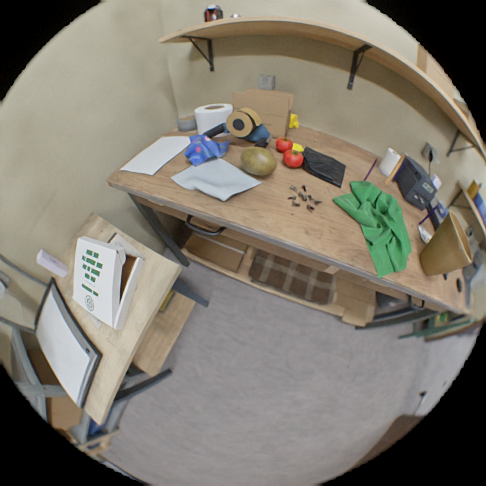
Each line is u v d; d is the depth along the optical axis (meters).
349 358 0.719
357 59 0.219
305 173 0.394
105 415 0.135
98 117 0.398
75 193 0.453
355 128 0.493
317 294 0.858
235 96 0.426
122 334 0.305
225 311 1.012
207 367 0.793
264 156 0.329
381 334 0.753
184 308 0.864
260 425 0.509
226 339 0.904
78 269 0.325
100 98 0.349
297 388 0.664
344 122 0.502
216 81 0.579
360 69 0.254
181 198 0.352
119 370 0.244
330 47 0.239
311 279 0.910
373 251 0.254
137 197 0.523
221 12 0.175
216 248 0.996
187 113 0.806
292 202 0.327
